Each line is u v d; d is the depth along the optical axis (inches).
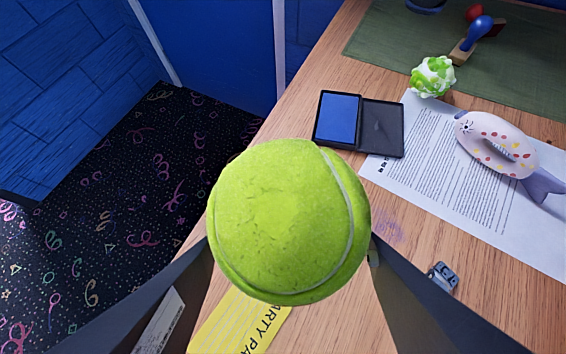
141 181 54.69
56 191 54.34
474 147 13.92
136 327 2.44
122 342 2.28
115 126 61.83
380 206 13.42
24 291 45.44
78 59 48.71
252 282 2.91
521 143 12.06
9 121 43.09
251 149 3.56
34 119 46.24
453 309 2.38
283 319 11.15
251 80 50.76
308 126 15.97
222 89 58.81
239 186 3.00
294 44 37.59
